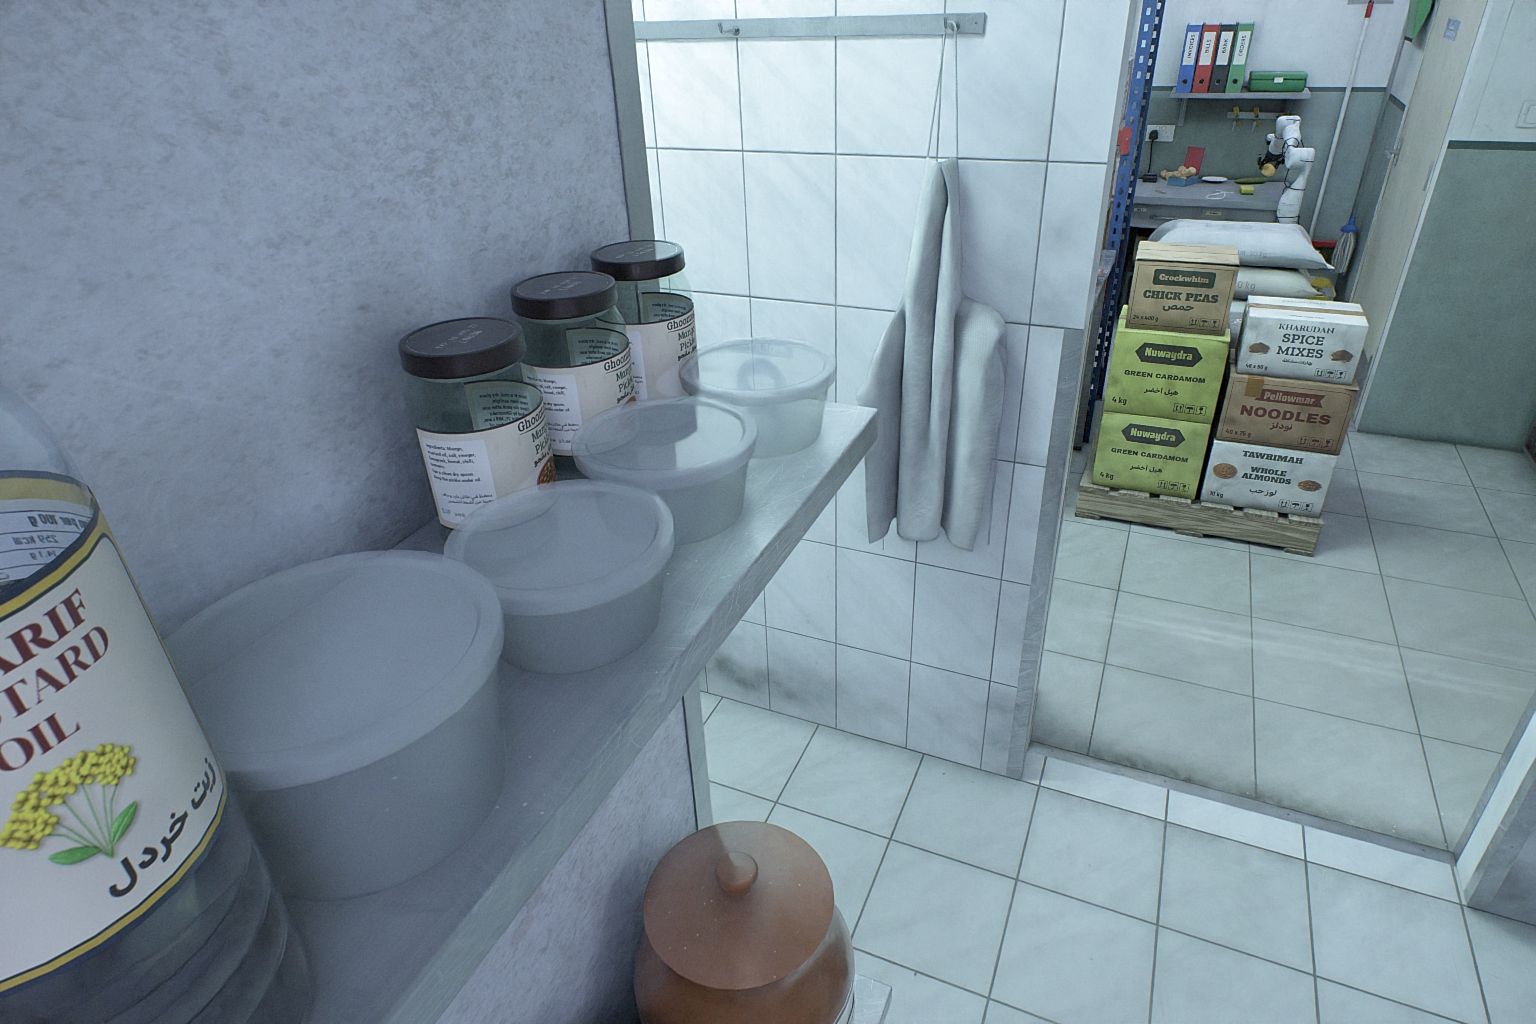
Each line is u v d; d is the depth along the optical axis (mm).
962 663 2204
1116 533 3306
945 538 2054
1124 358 3091
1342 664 2646
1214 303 2928
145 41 350
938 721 2325
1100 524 3364
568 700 393
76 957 200
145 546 384
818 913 788
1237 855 2090
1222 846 2113
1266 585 2997
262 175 404
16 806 182
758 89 1743
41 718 182
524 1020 738
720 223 1910
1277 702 2519
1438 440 3847
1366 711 2477
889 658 2291
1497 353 3615
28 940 192
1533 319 3514
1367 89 4682
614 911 854
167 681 217
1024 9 1501
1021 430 1856
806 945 763
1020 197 1643
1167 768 2324
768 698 2543
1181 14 4851
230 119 386
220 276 394
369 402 481
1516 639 2716
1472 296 3559
